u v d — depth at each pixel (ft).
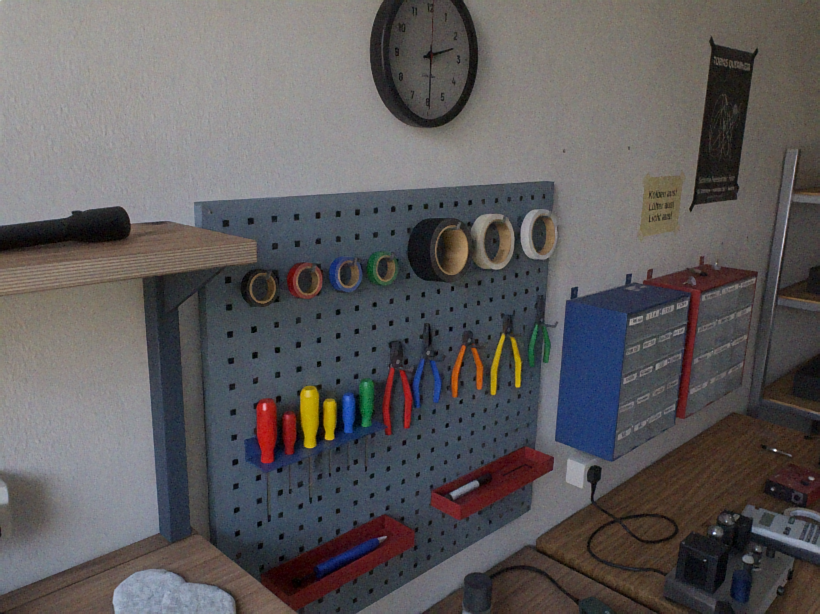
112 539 3.054
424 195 3.895
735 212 7.213
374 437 3.982
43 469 2.790
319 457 3.814
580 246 5.262
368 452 3.971
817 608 4.817
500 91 4.289
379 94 3.559
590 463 5.684
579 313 5.184
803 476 6.352
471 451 4.785
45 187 2.600
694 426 7.539
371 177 3.696
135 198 2.842
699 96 6.156
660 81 5.630
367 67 3.540
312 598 3.522
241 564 3.485
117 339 2.900
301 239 3.366
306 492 3.698
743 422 7.906
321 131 3.417
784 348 9.224
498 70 4.240
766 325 8.236
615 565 5.204
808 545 5.295
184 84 2.895
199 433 3.259
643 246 5.960
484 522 4.929
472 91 4.114
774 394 8.602
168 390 2.942
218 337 3.149
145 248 2.253
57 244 2.287
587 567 5.246
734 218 7.225
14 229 2.124
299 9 3.205
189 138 2.953
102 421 2.922
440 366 4.271
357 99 3.534
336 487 3.846
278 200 3.233
